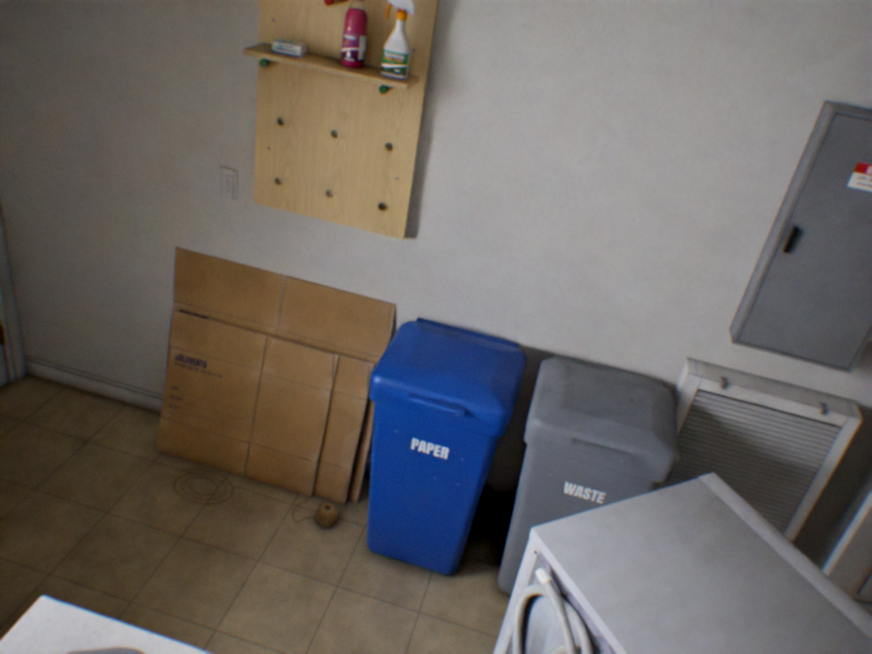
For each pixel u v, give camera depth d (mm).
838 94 2019
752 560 1786
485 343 2498
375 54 2233
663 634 1555
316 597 2527
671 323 2455
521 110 2248
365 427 2865
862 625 1664
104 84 2554
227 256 2766
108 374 3211
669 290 2403
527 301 2548
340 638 2405
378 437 2391
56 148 2726
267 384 2867
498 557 2811
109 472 2875
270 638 2366
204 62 2426
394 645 2414
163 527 2684
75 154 2718
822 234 2106
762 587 1715
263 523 2774
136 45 2457
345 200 2488
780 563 1792
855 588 2555
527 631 1846
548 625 1755
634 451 2142
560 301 2517
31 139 2735
